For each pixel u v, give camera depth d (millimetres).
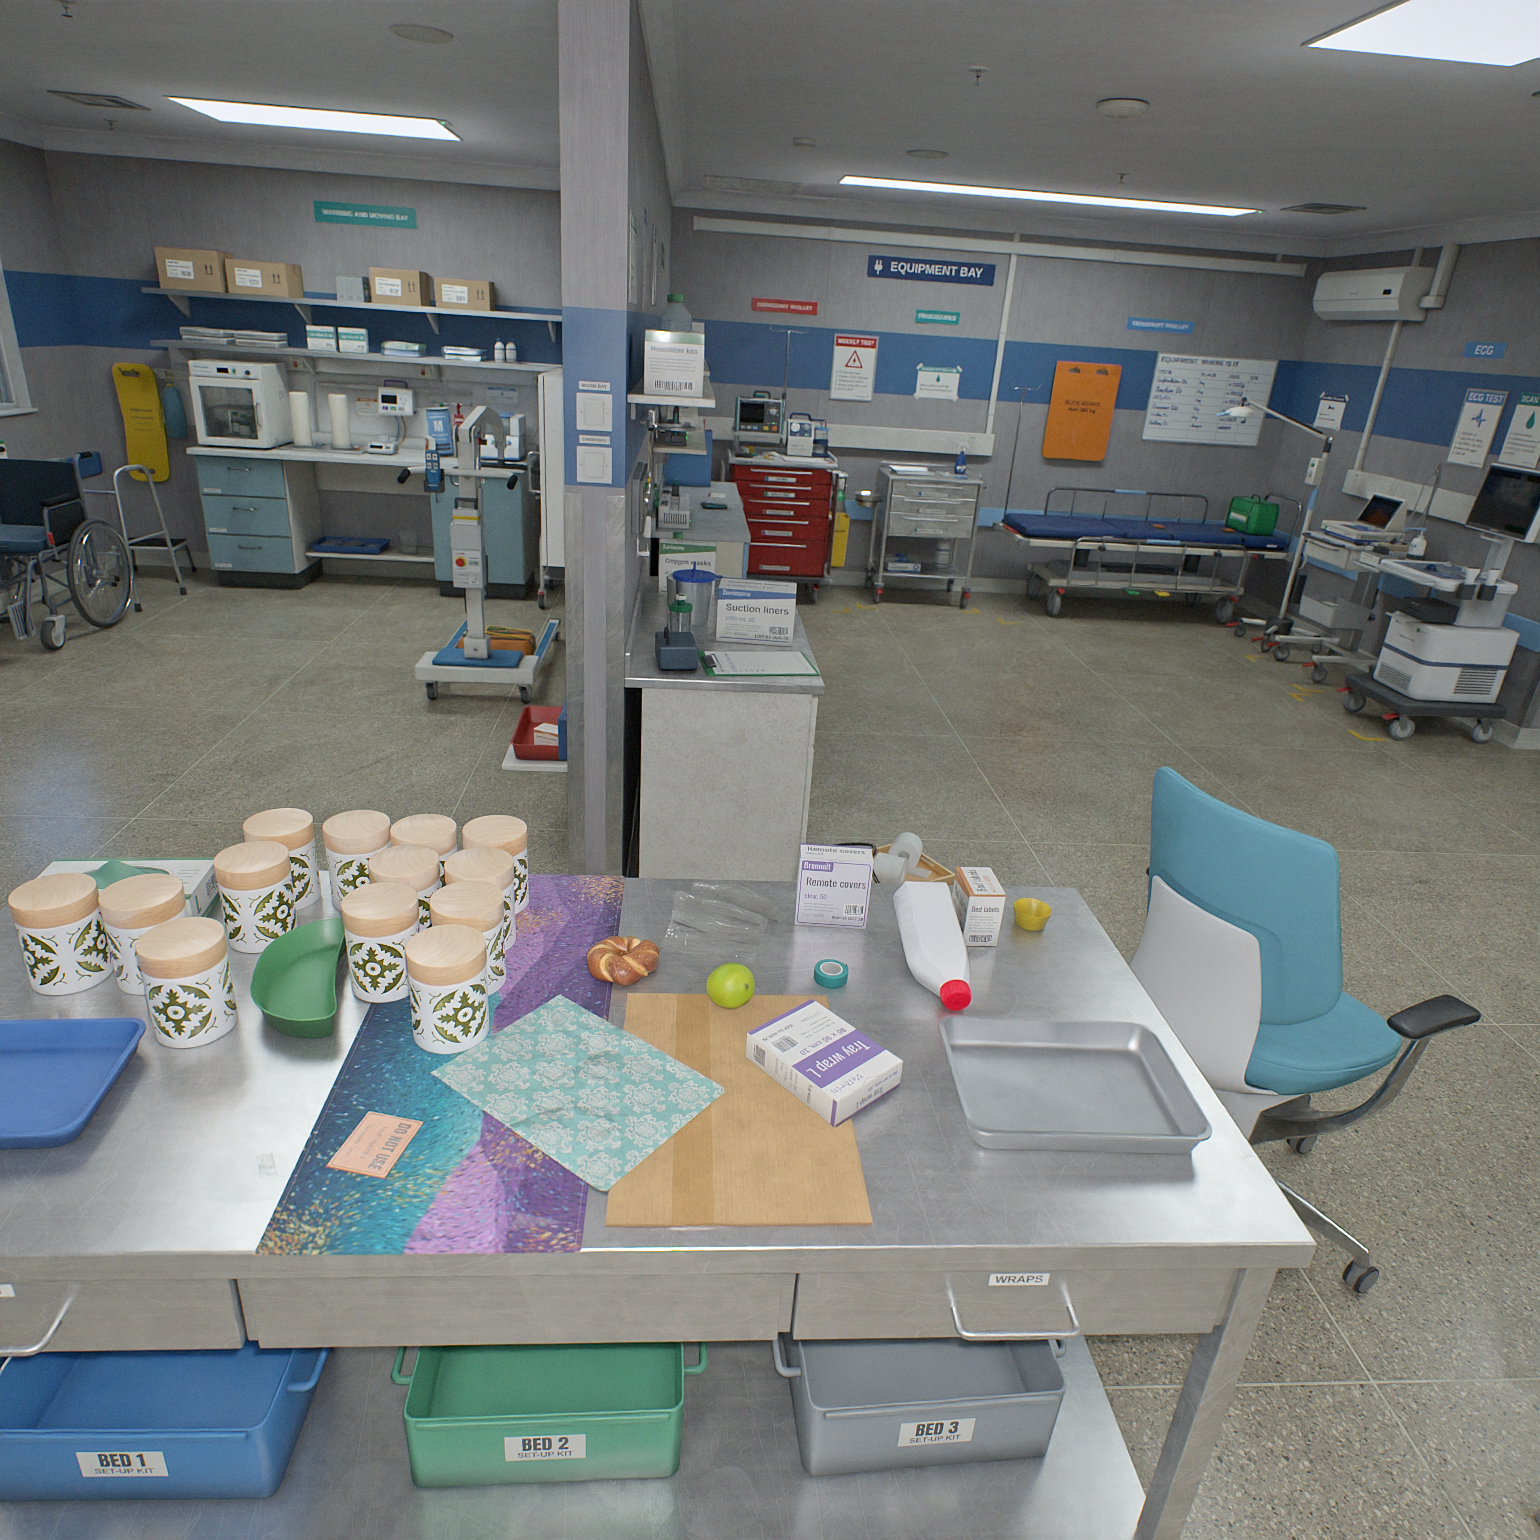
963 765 4696
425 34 3309
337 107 4737
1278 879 1791
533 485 7015
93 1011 1395
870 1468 1487
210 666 5271
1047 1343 1540
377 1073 1317
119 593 6394
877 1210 1165
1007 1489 1483
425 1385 1497
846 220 6909
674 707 2878
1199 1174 1249
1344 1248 2147
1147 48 2935
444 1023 1338
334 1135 1215
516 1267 1094
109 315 6492
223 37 3562
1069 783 4582
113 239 6328
